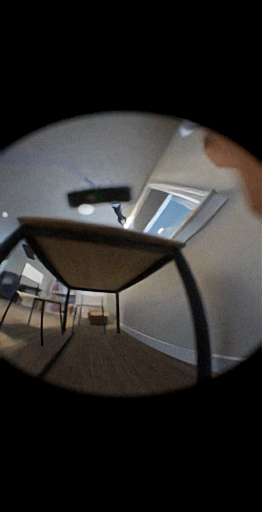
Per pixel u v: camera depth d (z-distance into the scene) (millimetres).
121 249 405
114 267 558
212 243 306
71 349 283
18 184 724
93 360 203
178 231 492
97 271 607
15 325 311
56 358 145
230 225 219
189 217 399
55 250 387
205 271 321
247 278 143
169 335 334
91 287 1052
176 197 655
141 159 796
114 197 223
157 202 877
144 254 445
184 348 199
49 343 277
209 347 89
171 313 415
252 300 100
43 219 233
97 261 489
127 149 626
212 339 137
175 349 227
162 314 476
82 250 399
